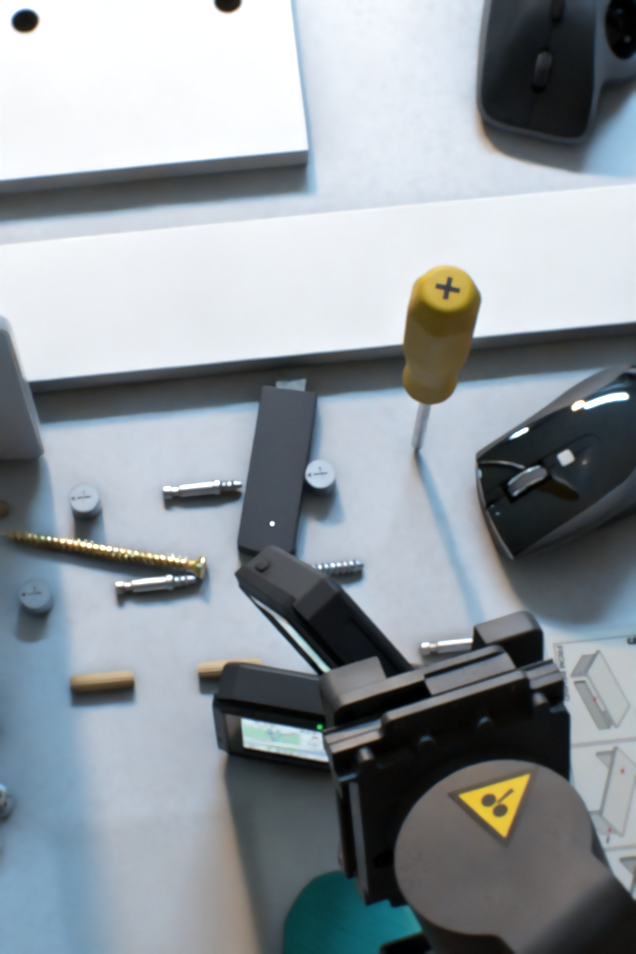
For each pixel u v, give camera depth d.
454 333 0.944
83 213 1.156
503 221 1.136
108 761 1.065
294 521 1.092
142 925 1.040
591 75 1.141
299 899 1.041
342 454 1.114
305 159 1.160
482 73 1.161
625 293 1.124
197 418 1.120
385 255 1.131
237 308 1.121
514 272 1.127
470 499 1.106
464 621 1.086
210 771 1.063
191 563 1.088
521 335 1.119
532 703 0.737
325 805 1.058
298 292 1.124
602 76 1.152
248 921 1.040
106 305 1.122
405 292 1.124
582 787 1.059
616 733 1.068
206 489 1.102
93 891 1.045
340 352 1.115
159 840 1.052
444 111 1.174
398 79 1.181
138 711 1.072
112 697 1.075
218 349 1.114
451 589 1.091
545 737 0.748
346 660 0.821
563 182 1.161
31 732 1.069
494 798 0.647
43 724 1.070
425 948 0.808
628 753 1.064
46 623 1.086
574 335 1.126
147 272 1.128
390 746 0.733
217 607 1.089
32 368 1.112
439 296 0.934
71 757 1.065
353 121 1.173
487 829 0.641
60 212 1.156
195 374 1.123
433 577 1.093
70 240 1.134
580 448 1.076
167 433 1.117
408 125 1.172
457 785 0.654
